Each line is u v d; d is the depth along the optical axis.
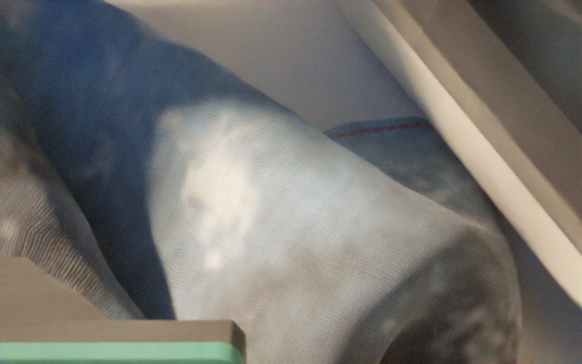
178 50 0.290
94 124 0.292
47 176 0.272
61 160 0.294
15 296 0.177
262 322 0.260
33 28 0.297
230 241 0.270
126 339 0.127
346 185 0.268
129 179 0.287
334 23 0.336
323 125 0.321
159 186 0.283
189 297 0.273
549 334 0.297
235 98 0.280
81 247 0.267
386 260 0.258
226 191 0.274
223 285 0.268
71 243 0.266
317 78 0.328
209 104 0.281
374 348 0.258
